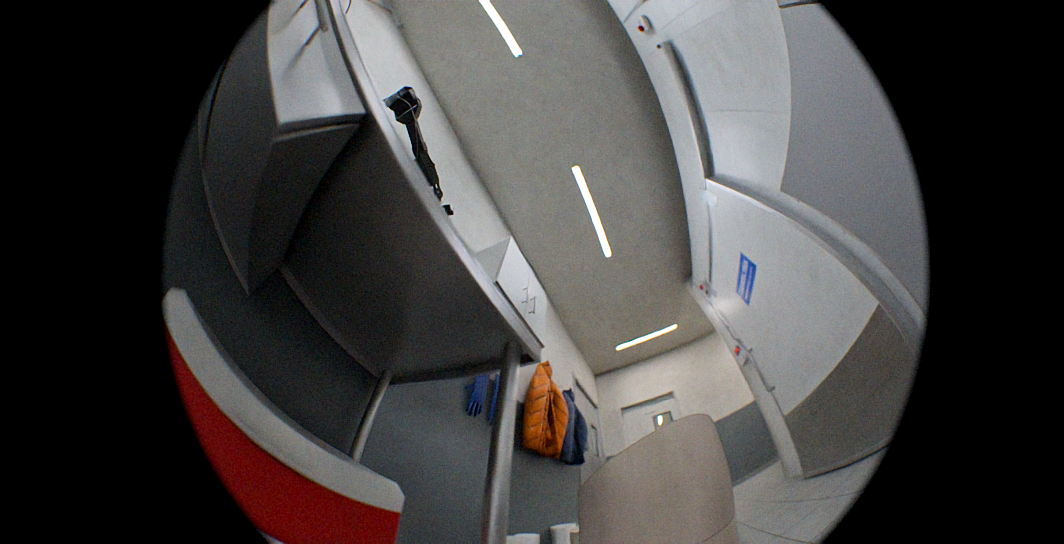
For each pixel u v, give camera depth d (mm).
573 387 2653
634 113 1792
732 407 2348
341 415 382
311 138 124
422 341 473
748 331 1304
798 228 585
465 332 446
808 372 559
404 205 293
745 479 1296
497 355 488
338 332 489
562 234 2588
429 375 550
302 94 77
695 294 2638
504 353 437
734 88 632
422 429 642
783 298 817
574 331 3506
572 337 3589
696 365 3327
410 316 426
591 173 2186
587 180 2230
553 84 1666
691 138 1371
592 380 3911
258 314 231
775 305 909
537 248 2692
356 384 488
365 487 128
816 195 142
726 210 1231
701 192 1479
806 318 611
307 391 312
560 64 1538
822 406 366
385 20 804
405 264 352
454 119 1835
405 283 376
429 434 657
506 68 1556
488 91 1692
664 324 3465
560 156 2094
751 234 1025
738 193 1013
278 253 254
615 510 478
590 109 1805
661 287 3017
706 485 418
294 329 344
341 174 250
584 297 3111
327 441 289
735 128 831
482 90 1681
